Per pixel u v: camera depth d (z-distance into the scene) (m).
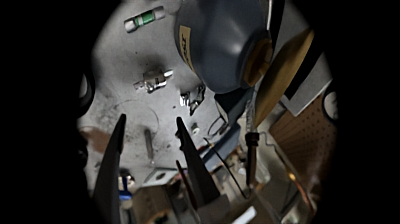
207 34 0.062
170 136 0.260
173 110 0.208
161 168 0.338
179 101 0.203
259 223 1.839
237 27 0.058
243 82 0.091
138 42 0.087
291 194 0.479
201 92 0.200
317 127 0.170
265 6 0.077
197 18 0.064
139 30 0.078
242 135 1.275
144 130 0.183
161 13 0.075
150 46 0.100
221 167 3.695
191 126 0.300
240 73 0.078
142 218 1.733
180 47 0.107
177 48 0.120
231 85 0.101
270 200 0.664
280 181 0.747
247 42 0.062
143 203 1.840
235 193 3.502
